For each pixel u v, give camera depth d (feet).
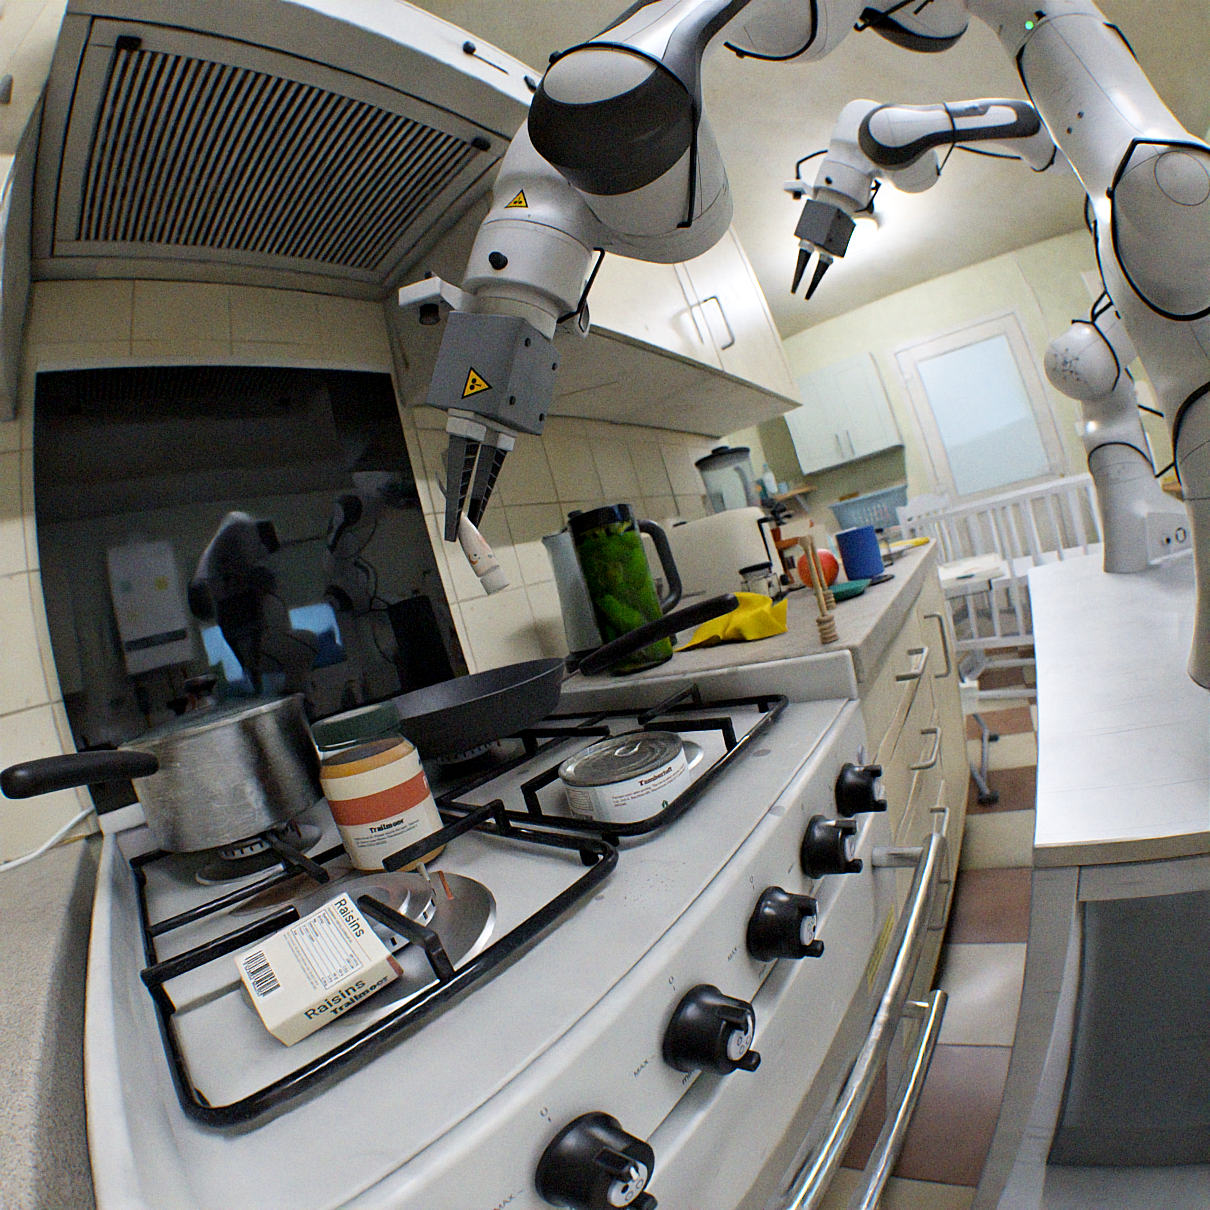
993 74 3.311
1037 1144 0.962
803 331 11.323
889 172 1.806
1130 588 1.712
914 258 8.166
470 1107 0.405
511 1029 0.529
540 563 3.351
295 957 0.586
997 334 8.631
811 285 2.519
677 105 0.661
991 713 6.685
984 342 8.888
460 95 1.484
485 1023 0.546
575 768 1.172
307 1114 0.384
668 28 0.625
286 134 1.376
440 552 2.810
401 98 1.413
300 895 1.012
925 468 10.295
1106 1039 1.068
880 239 7.402
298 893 1.018
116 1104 0.240
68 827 1.230
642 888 0.811
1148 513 1.802
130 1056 0.357
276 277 2.171
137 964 0.701
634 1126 0.517
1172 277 0.591
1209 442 0.685
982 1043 2.078
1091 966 1.455
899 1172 1.492
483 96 1.521
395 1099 0.417
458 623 2.810
